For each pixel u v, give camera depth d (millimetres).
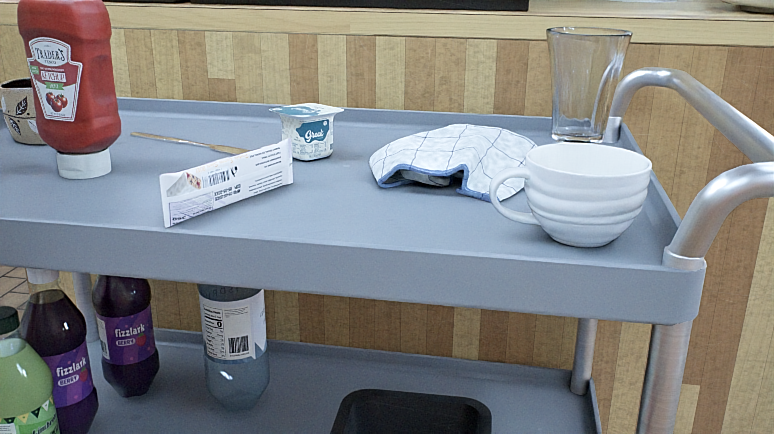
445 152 666
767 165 438
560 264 464
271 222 587
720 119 591
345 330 1054
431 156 663
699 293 462
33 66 668
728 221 901
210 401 946
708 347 963
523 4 893
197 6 927
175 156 771
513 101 897
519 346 1013
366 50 908
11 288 2379
